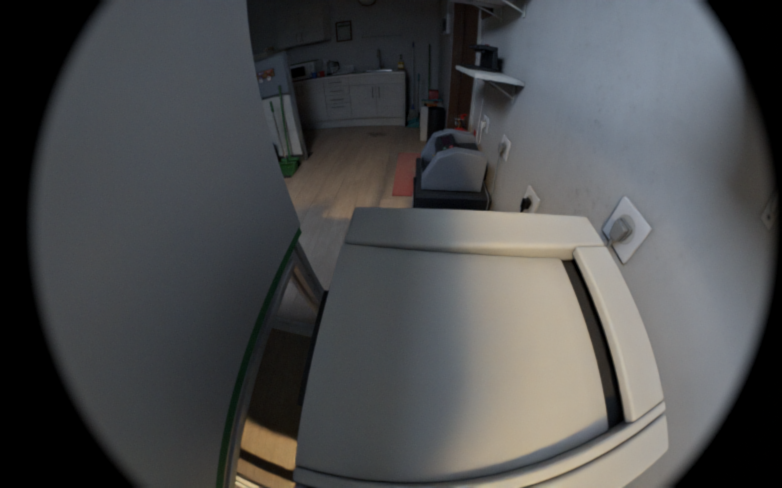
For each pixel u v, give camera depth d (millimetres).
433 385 148
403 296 207
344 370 152
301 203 1851
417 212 283
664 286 163
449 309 200
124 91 61
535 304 204
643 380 98
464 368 158
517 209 727
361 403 133
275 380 828
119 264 81
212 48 145
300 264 483
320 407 126
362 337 174
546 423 114
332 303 195
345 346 167
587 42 262
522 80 600
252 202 289
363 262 233
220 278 221
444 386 147
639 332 137
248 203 279
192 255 176
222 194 224
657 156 178
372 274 223
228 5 132
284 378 844
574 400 124
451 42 1757
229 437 158
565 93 394
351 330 178
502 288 218
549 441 101
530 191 615
